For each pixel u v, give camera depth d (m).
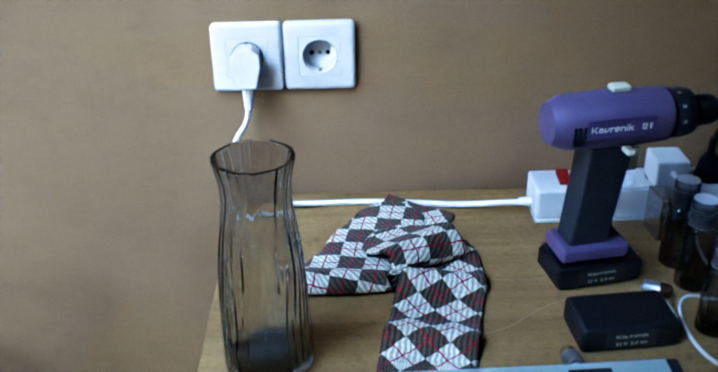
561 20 0.972
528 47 0.986
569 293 0.833
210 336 0.783
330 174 1.059
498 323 0.792
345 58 0.980
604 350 0.747
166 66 0.990
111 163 1.048
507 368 0.700
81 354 1.187
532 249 0.909
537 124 1.032
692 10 0.967
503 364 0.738
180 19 0.964
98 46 0.977
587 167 0.790
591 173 0.792
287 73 0.988
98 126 1.024
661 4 0.964
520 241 0.925
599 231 0.825
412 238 0.870
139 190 1.066
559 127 0.758
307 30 0.964
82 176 1.055
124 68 0.990
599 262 0.834
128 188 1.064
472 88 1.009
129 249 1.106
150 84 1.000
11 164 1.046
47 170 1.051
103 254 1.109
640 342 0.746
